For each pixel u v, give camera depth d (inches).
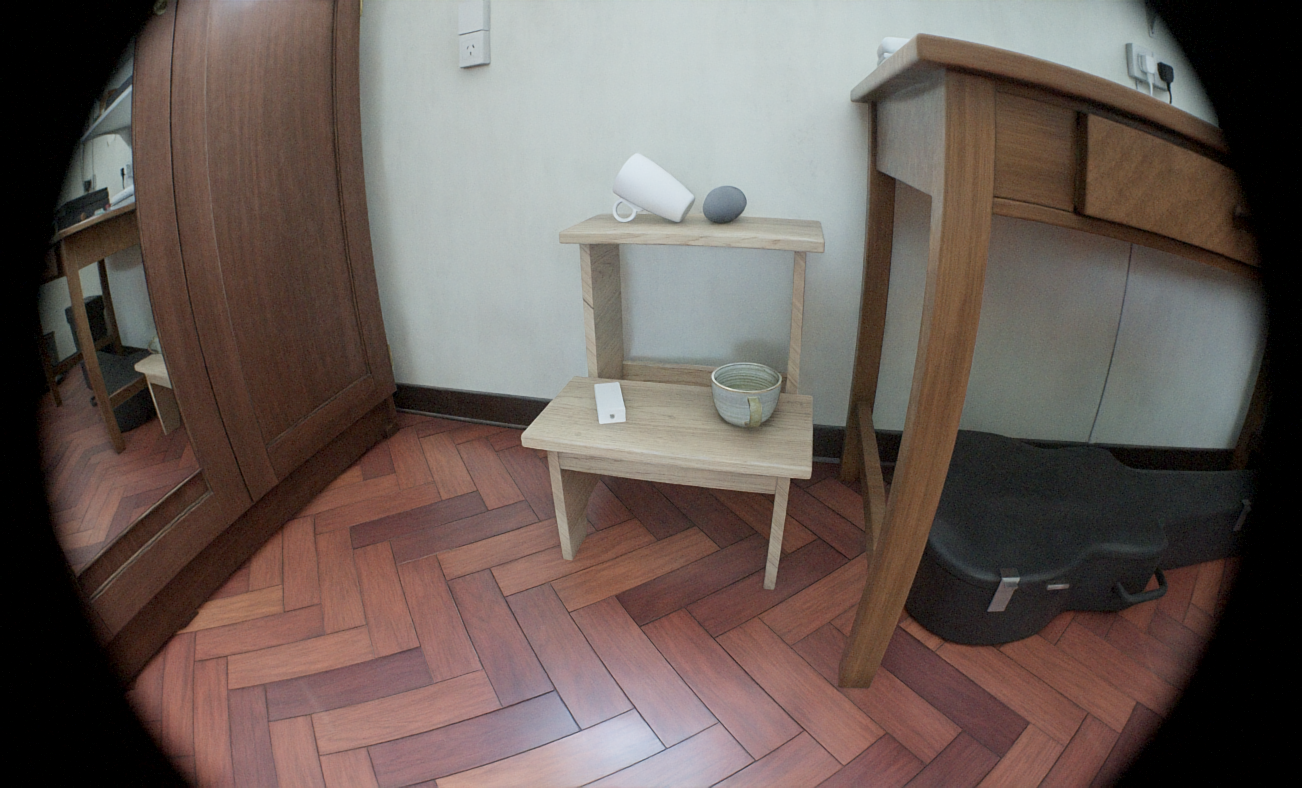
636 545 36.95
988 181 14.62
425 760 20.87
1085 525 25.51
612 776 21.05
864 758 20.72
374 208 46.92
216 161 26.16
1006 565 24.17
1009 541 25.72
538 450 48.28
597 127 39.48
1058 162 13.69
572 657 28.10
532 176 42.26
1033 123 13.47
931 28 30.15
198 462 27.27
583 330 46.64
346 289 41.84
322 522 37.89
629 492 42.56
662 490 42.69
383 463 46.09
